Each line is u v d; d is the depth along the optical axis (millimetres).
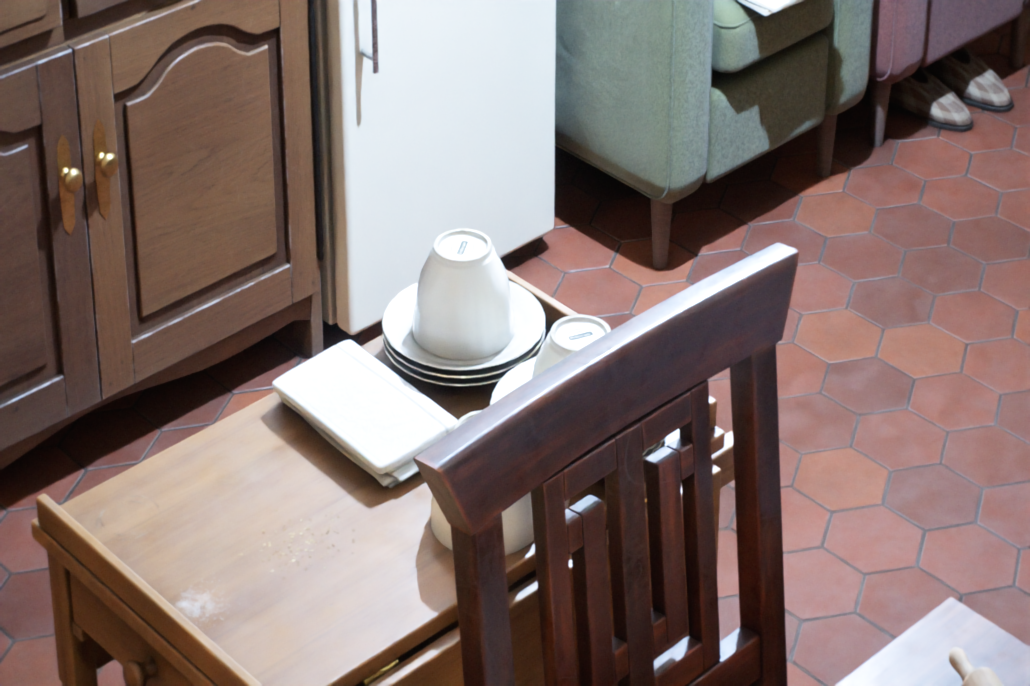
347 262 4290
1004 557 3892
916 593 3814
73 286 3891
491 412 2117
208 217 4060
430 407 2541
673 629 2331
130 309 4006
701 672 2377
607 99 4529
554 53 4515
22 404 3888
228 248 4113
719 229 4767
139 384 4084
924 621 2426
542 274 4623
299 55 4096
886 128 5123
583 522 2204
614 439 2213
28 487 4044
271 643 2272
